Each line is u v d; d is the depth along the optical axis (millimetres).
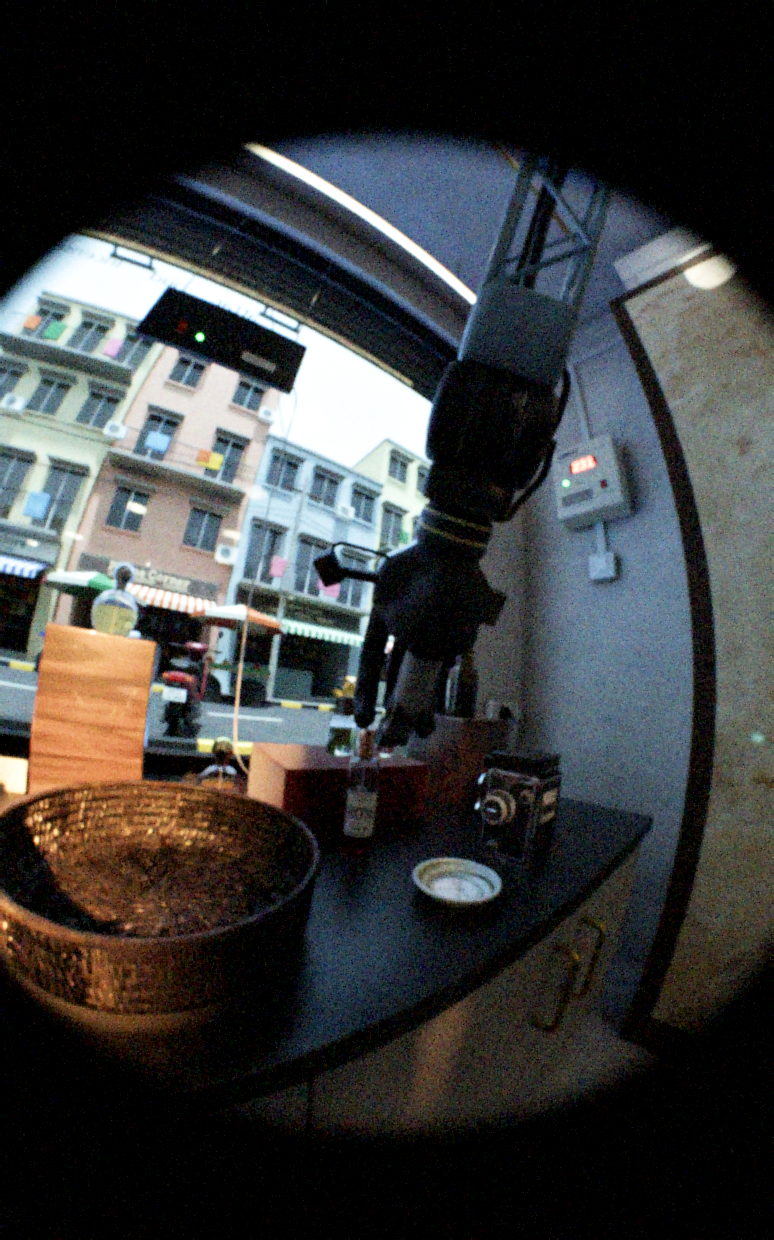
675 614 819
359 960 203
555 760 424
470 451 209
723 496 509
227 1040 112
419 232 877
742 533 477
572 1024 382
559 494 1100
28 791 317
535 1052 299
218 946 133
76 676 314
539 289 1036
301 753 539
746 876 361
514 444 195
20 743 418
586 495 1009
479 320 168
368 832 392
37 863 189
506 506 222
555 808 421
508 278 152
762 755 401
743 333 426
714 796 454
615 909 451
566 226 680
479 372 186
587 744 978
